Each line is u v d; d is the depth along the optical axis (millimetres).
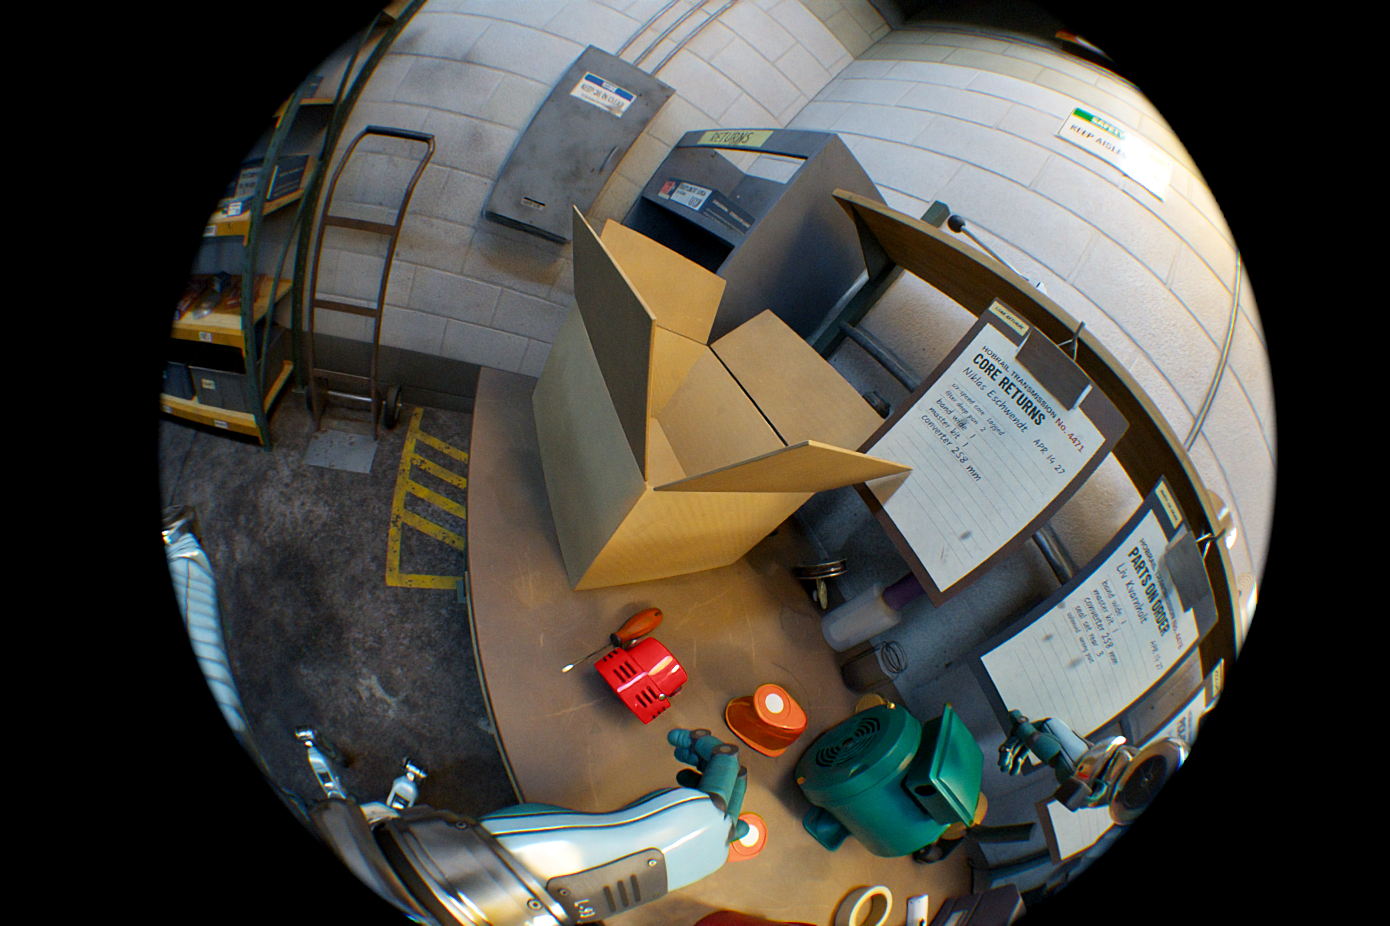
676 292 561
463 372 1291
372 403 876
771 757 315
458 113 496
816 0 422
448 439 1281
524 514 386
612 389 295
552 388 459
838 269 704
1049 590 377
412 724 486
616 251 462
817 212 568
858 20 507
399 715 475
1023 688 211
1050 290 406
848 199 484
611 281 216
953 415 339
